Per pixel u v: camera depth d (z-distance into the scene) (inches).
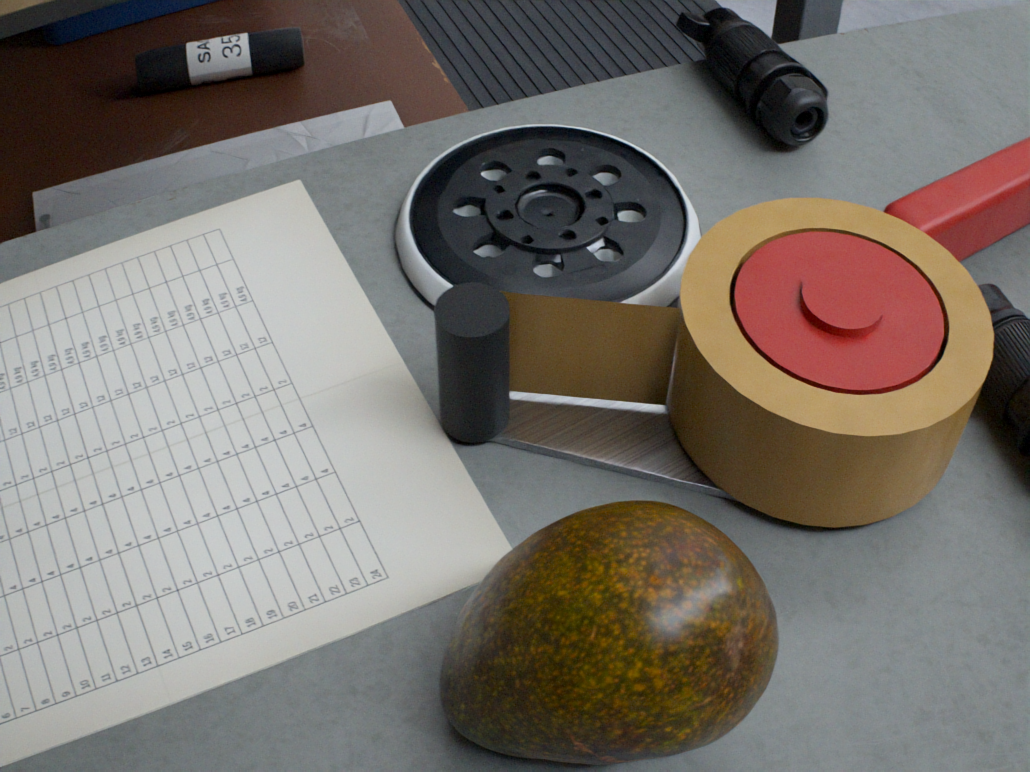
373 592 15.41
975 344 15.31
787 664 14.76
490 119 21.61
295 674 14.70
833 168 20.84
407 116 58.69
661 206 19.35
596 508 13.18
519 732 12.69
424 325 18.40
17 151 57.70
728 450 15.60
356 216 19.96
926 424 14.45
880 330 15.45
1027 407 16.18
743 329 15.51
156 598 15.30
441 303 15.61
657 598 11.97
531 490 16.49
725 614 12.08
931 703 14.34
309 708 14.41
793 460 14.97
